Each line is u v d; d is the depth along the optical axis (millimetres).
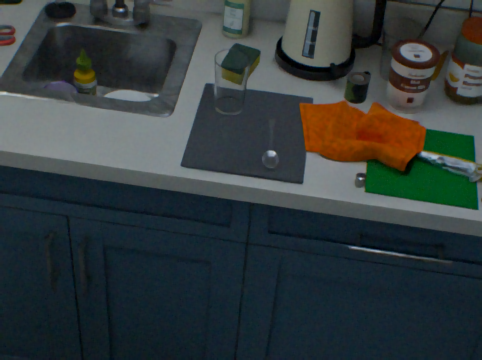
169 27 1945
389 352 1904
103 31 1931
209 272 1806
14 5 1974
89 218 1733
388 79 1757
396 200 1569
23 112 1685
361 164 1638
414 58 1691
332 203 1568
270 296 1818
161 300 1895
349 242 1682
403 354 1902
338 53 1809
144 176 1590
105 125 1673
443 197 1578
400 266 1700
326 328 1878
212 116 1709
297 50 1810
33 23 1923
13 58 1811
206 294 1858
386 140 1666
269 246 1716
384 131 1661
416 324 1824
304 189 1575
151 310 1925
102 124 1674
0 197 1728
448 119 1763
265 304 1839
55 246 1808
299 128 1699
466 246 1643
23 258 1864
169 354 2032
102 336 2007
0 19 1926
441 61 1904
